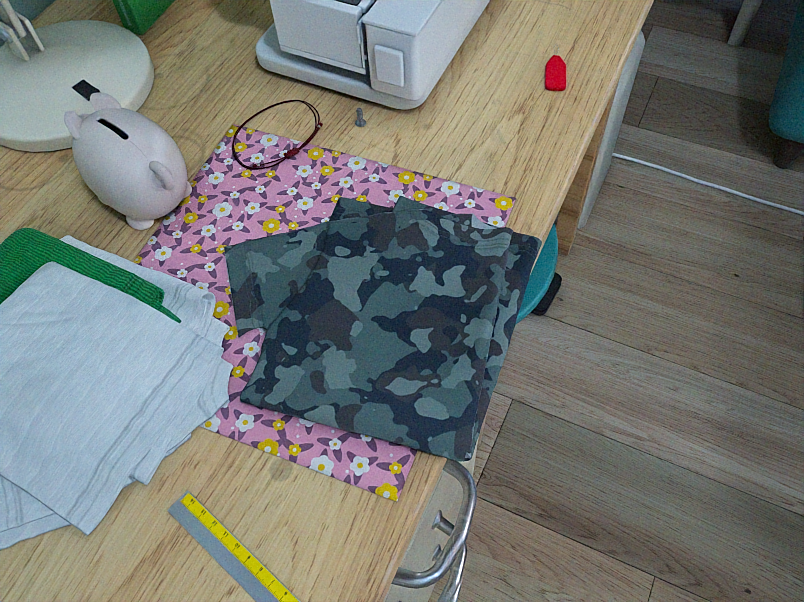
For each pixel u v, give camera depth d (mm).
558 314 1326
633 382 1243
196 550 396
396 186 538
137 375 436
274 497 411
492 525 1118
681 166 1516
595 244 1412
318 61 591
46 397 421
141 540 400
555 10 649
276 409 431
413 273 482
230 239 517
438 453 413
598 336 1296
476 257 486
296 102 596
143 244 519
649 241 1410
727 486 1135
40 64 602
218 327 468
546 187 532
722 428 1189
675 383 1238
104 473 411
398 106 573
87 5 686
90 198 546
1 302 467
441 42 555
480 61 615
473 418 422
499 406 1229
